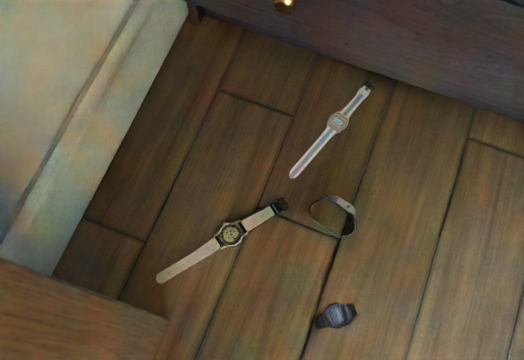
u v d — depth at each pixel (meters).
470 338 0.695
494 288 0.718
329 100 0.817
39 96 0.565
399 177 0.774
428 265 0.729
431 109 0.812
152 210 0.756
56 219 0.677
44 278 0.418
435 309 0.708
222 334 0.697
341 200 0.718
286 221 0.750
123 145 0.791
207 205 0.758
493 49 0.620
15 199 0.593
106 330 0.539
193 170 0.777
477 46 0.626
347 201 0.719
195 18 0.847
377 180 0.772
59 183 0.651
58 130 0.631
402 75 0.813
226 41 0.854
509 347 0.693
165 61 0.841
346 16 0.670
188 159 0.783
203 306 0.709
